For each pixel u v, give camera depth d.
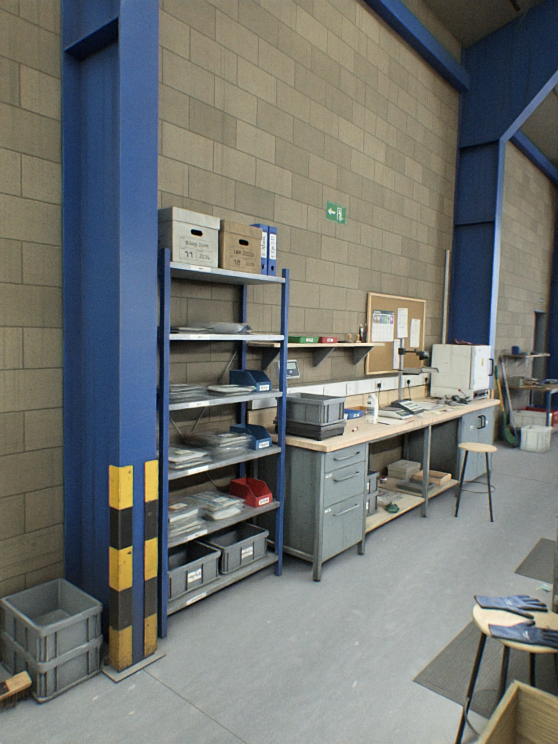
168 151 3.056
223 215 3.421
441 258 6.102
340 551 3.568
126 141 2.277
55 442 2.642
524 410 8.366
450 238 6.264
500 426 8.230
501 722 1.502
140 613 2.499
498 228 6.059
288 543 3.570
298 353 4.131
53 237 2.566
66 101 2.556
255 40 3.542
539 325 10.019
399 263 5.320
